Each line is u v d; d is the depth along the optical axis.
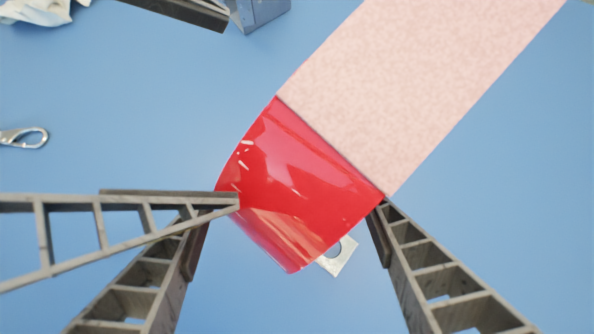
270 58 0.409
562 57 0.419
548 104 0.396
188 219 0.075
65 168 0.357
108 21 0.423
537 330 0.059
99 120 0.377
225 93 0.392
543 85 0.405
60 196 0.058
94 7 0.430
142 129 0.374
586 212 0.352
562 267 0.333
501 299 0.066
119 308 0.076
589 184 0.363
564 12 0.444
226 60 0.407
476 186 0.360
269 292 0.320
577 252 0.338
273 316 0.313
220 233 0.338
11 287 0.050
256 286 0.321
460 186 0.359
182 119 0.379
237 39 0.418
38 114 0.378
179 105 0.385
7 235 0.332
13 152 0.362
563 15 0.442
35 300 0.313
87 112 0.380
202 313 0.313
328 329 0.310
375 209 0.098
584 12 0.445
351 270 0.328
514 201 0.355
